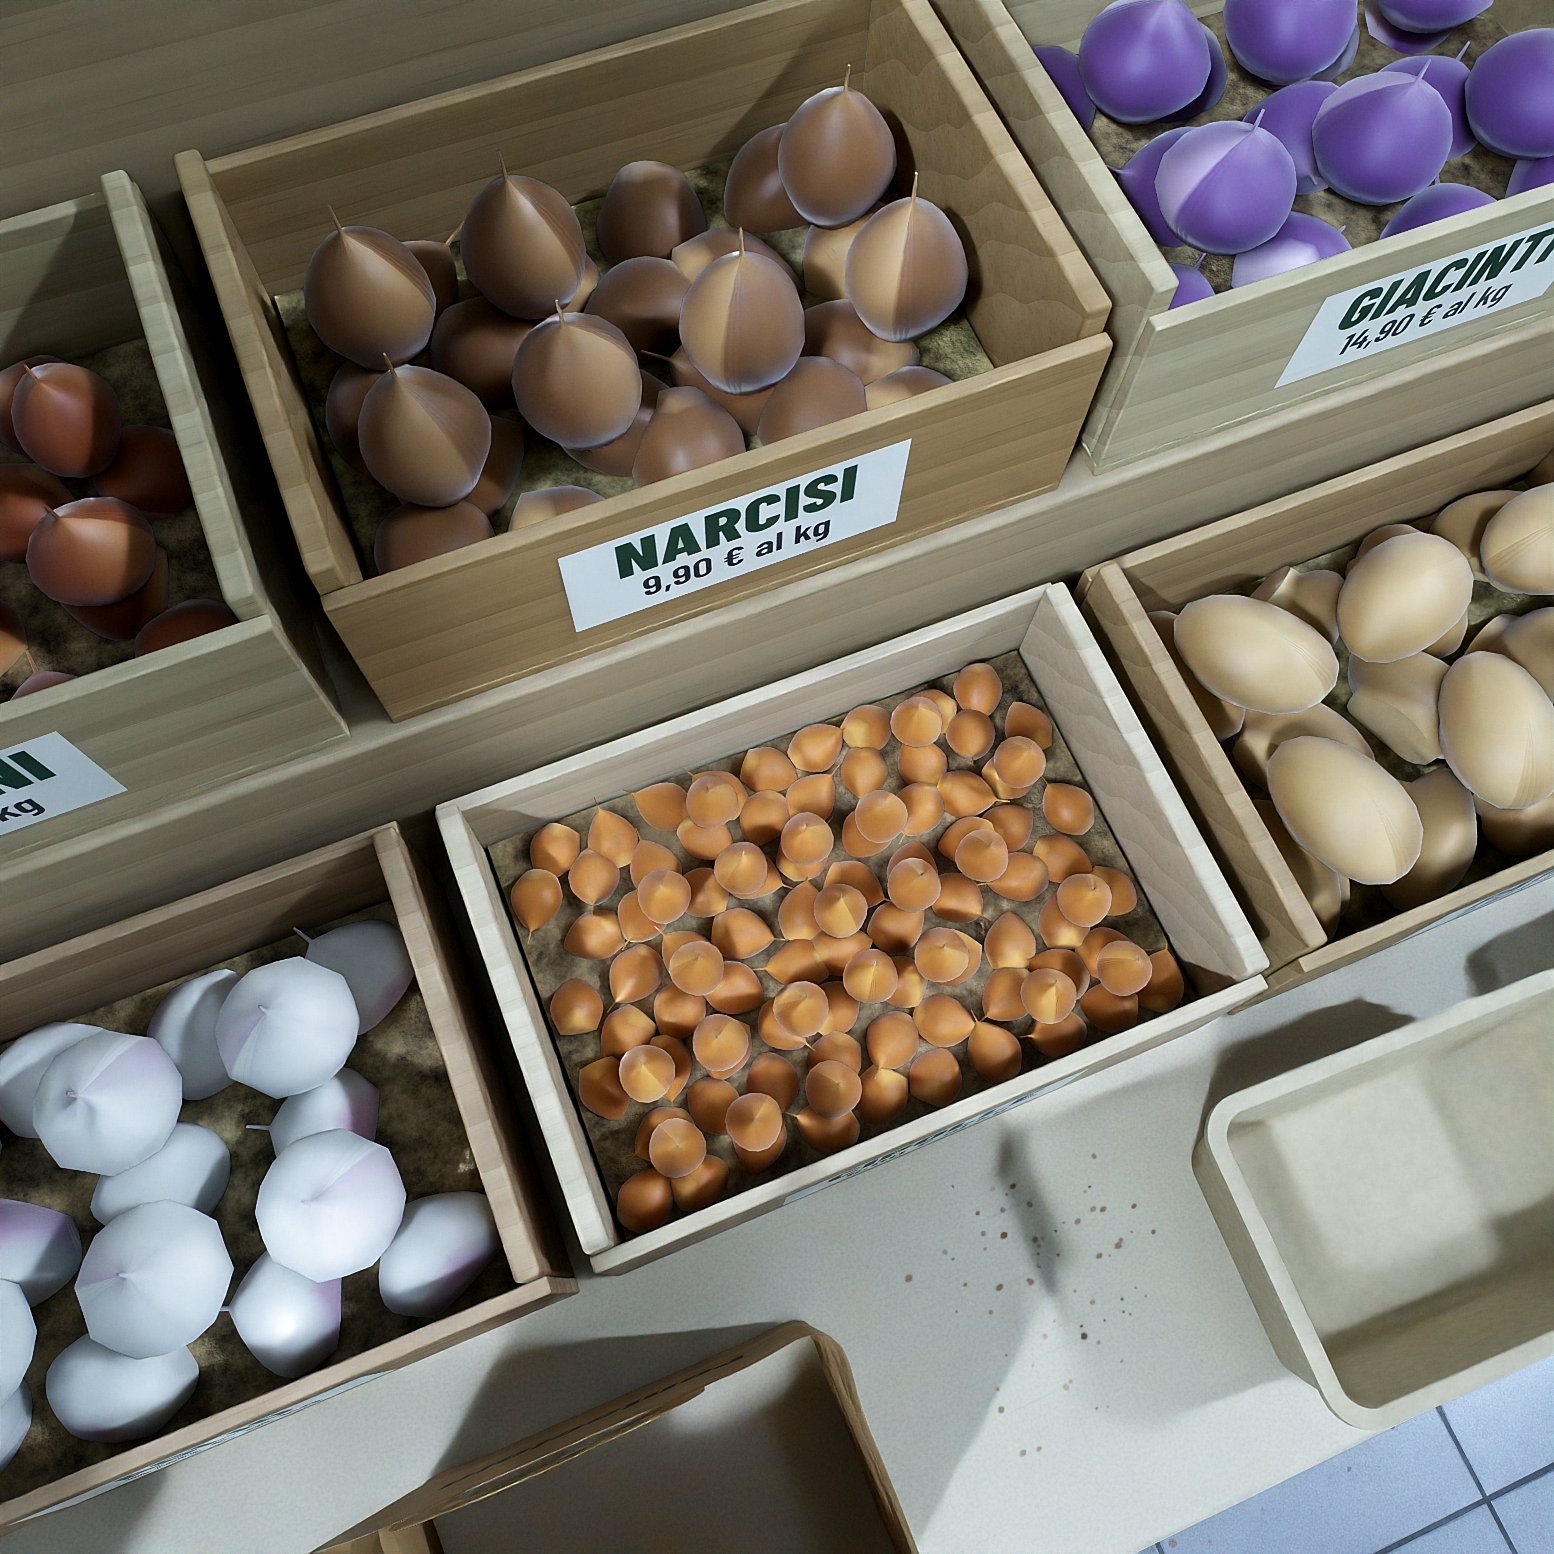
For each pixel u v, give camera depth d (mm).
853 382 477
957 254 451
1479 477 625
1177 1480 513
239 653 399
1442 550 559
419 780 512
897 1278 537
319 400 493
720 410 475
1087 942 533
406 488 429
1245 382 494
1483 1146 555
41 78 417
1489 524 580
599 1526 504
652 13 481
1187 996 533
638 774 549
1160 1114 561
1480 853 581
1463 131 530
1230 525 562
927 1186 549
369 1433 514
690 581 465
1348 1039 573
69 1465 485
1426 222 504
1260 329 463
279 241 490
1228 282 518
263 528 450
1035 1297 535
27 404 429
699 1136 487
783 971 528
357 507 477
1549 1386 1282
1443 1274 537
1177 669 526
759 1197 465
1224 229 469
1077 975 525
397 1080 535
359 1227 464
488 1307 451
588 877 536
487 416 438
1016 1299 535
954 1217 545
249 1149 525
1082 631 530
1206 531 561
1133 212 438
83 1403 467
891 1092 509
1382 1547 1233
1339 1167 551
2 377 476
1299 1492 1248
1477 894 507
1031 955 533
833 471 437
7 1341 454
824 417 470
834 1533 505
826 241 498
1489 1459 1259
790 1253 539
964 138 463
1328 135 484
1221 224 467
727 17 482
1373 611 553
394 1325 503
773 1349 386
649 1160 503
